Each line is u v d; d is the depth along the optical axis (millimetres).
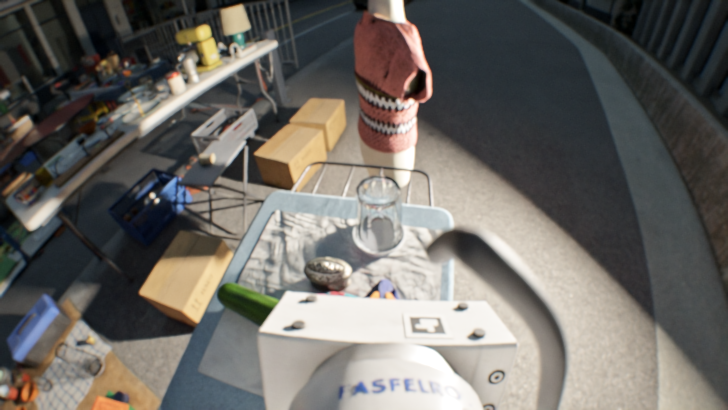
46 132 1881
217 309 401
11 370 941
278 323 112
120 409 885
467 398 74
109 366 1063
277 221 522
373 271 437
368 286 419
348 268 404
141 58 2738
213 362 342
